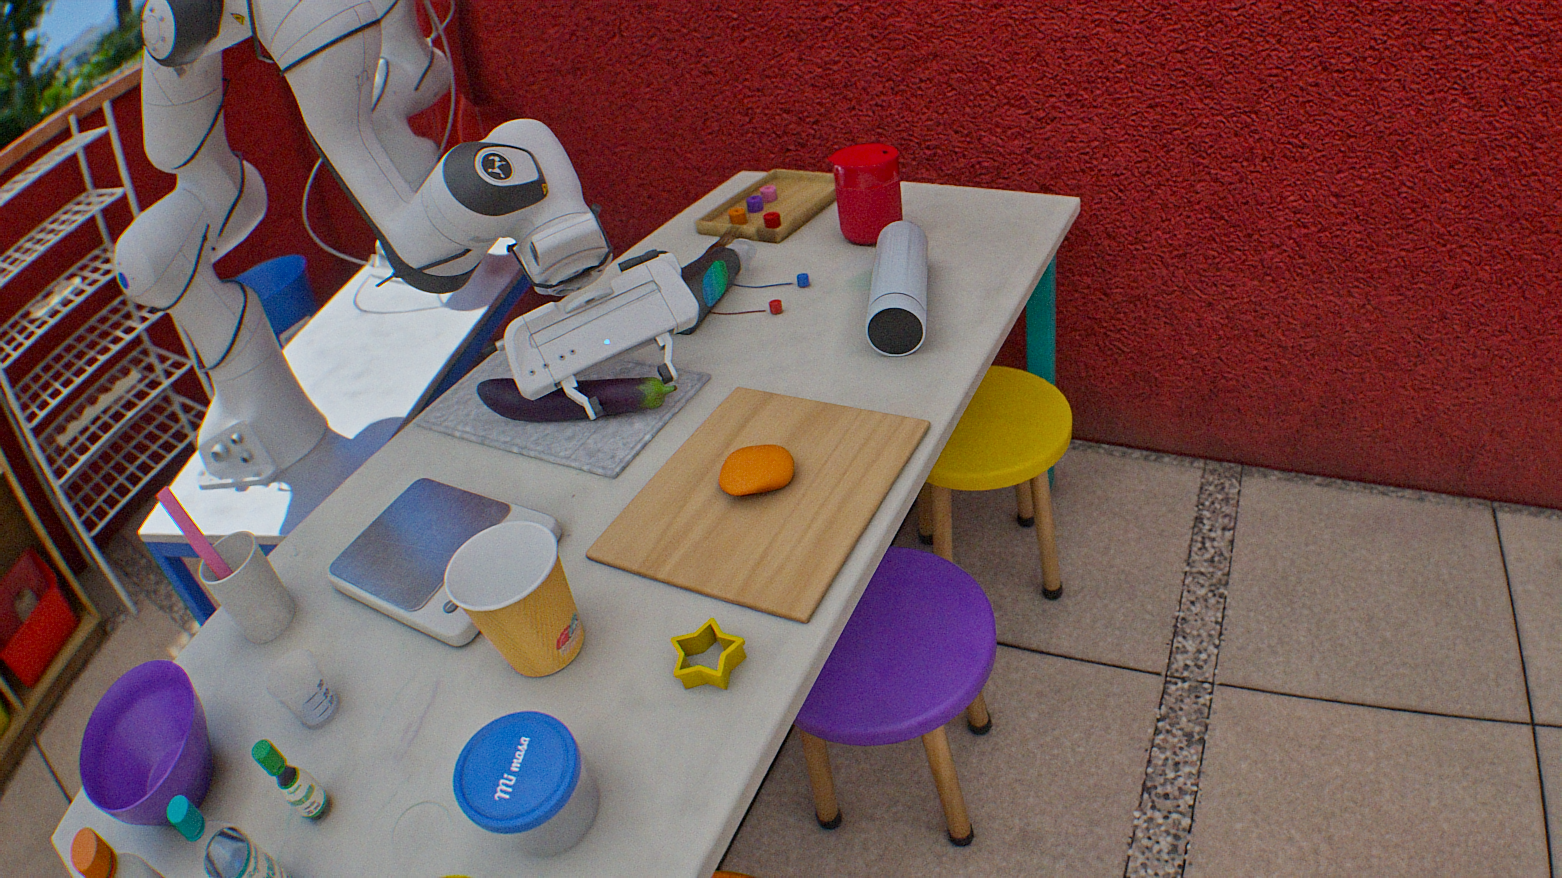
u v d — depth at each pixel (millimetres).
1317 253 1373
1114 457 1669
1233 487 1602
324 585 601
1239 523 1520
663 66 1431
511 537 565
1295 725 1168
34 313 892
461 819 451
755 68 1399
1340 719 1174
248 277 1576
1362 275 1375
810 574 652
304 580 602
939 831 1025
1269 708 1194
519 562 576
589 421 809
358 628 569
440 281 723
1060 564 1433
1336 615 1340
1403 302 1384
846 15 1312
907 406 851
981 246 1155
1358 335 1439
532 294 1844
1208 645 1294
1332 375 1496
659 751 518
